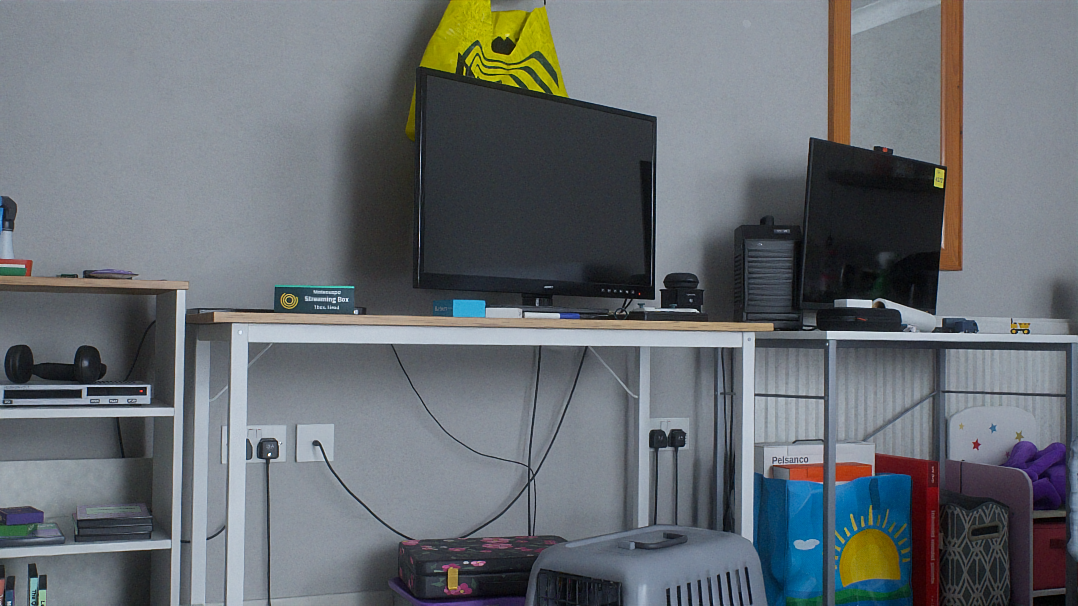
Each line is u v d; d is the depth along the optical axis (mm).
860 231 3031
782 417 3151
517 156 2568
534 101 2605
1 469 2439
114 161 2588
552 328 2396
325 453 2750
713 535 2456
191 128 2655
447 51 2652
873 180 3056
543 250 2620
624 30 3103
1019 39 3662
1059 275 3712
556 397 3006
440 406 2881
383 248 2830
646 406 3006
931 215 3266
